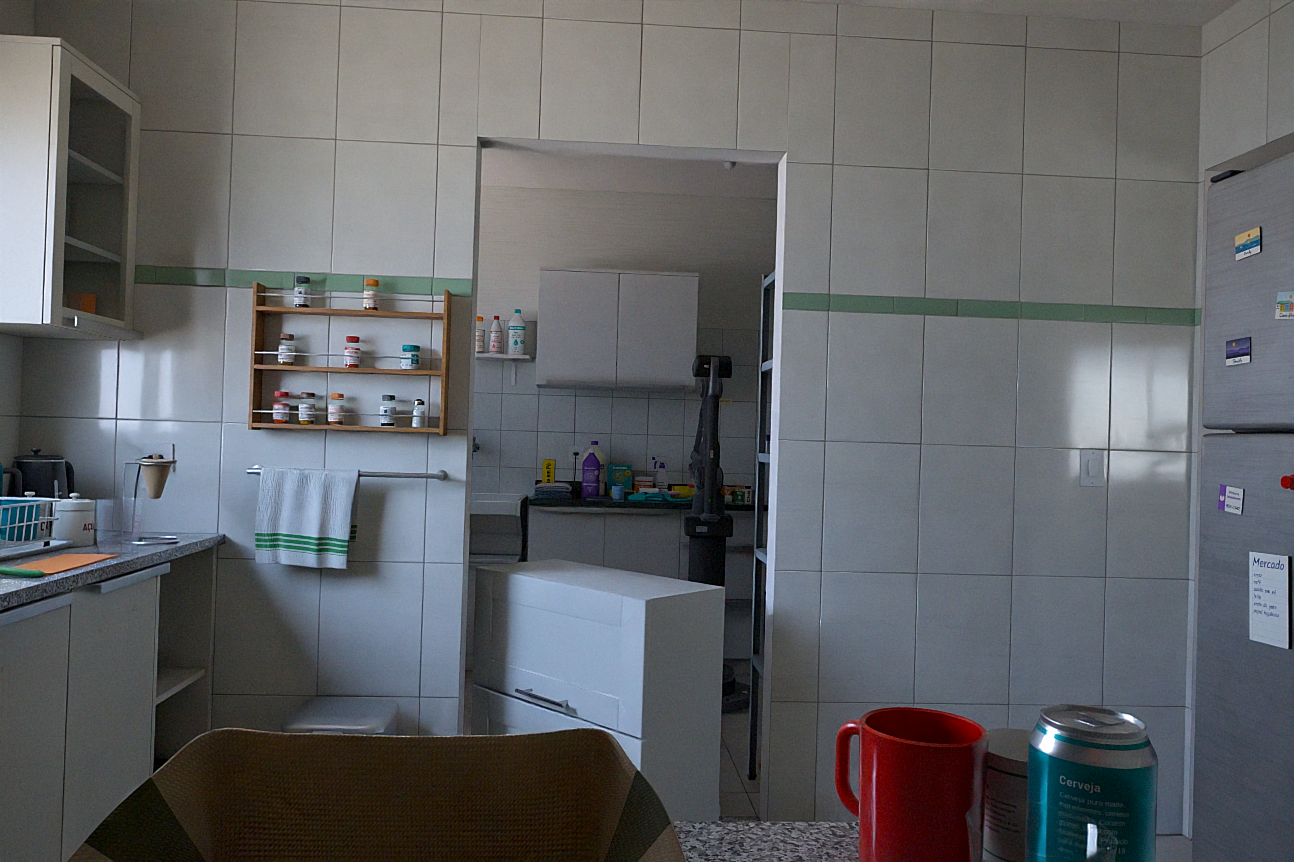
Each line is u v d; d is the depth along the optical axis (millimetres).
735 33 2882
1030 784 532
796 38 2893
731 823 665
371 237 2804
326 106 2799
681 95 2869
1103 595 2941
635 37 2861
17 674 1809
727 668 4336
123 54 2762
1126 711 2942
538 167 4783
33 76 2334
